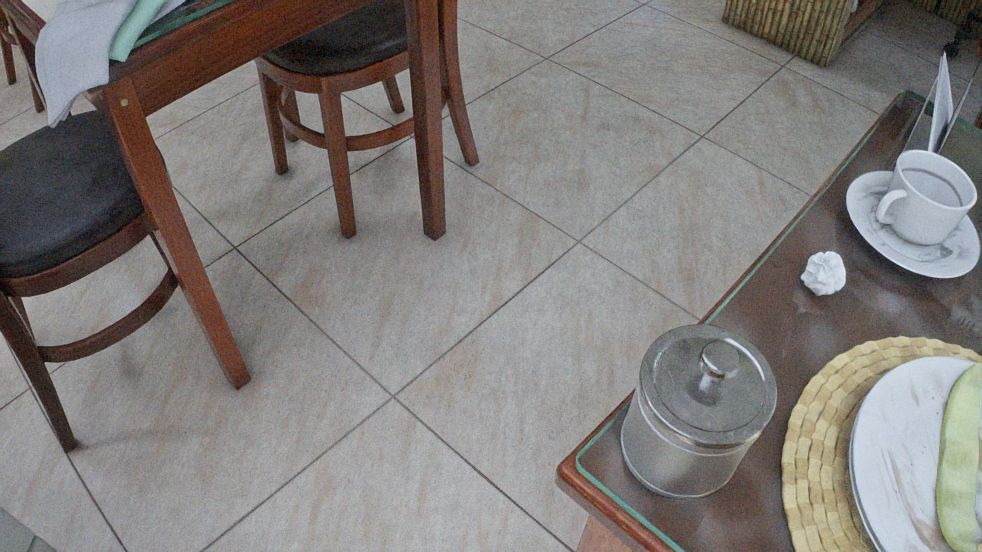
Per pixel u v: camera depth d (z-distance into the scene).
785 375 0.491
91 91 0.805
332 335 1.488
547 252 1.651
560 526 1.197
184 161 1.904
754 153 1.913
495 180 1.827
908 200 0.527
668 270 1.610
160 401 1.368
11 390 1.373
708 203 1.767
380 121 2.010
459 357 1.450
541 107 2.052
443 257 1.642
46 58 0.826
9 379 1.392
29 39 1.107
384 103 2.073
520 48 2.290
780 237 0.590
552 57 2.250
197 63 0.939
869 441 0.410
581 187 1.807
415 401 1.378
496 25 2.401
